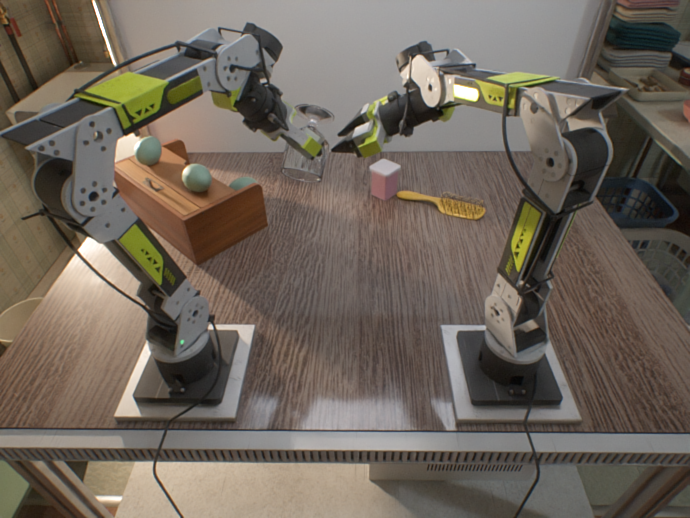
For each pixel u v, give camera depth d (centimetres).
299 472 127.2
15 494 124.1
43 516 141.3
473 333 81.9
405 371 79.0
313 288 94.8
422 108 74.2
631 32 169.9
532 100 51.4
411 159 135.5
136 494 123.3
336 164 133.8
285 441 70.0
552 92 49.5
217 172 131.1
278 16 115.4
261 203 106.4
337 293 93.6
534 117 51.8
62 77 193.0
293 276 97.6
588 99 45.7
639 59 176.0
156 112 52.6
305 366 80.1
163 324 70.8
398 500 121.3
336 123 133.7
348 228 110.2
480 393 72.6
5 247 175.2
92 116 46.2
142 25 117.2
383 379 77.9
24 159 184.9
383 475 123.6
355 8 113.9
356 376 78.4
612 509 101.3
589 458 70.3
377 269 99.0
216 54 57.7
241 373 77.8
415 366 79.8
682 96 156.5
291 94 128.3
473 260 100.8
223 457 71.8
